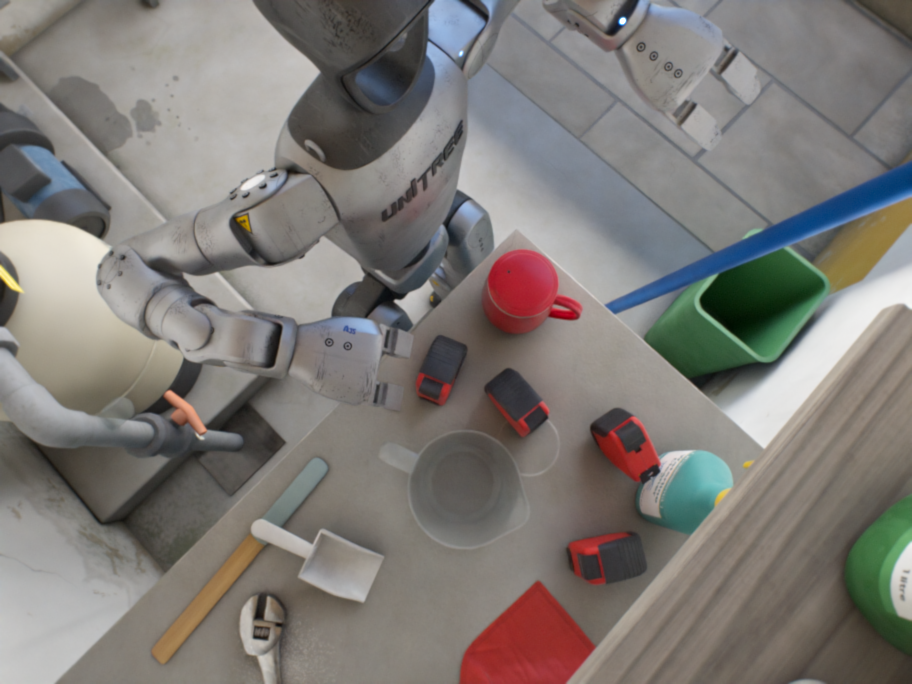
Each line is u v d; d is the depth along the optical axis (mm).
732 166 1780
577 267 1709
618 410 704
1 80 1749
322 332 555
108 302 603
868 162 1779
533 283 690
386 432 759
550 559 722
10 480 1320
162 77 1861
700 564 336
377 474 747
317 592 716
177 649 701
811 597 332
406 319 989
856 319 1076
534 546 726
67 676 697
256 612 701
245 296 1697
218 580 715
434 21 590
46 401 858
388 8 385
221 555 726
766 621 329
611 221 1741
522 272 693
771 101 1829
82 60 1878
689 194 1759
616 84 1845
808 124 1810
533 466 748
